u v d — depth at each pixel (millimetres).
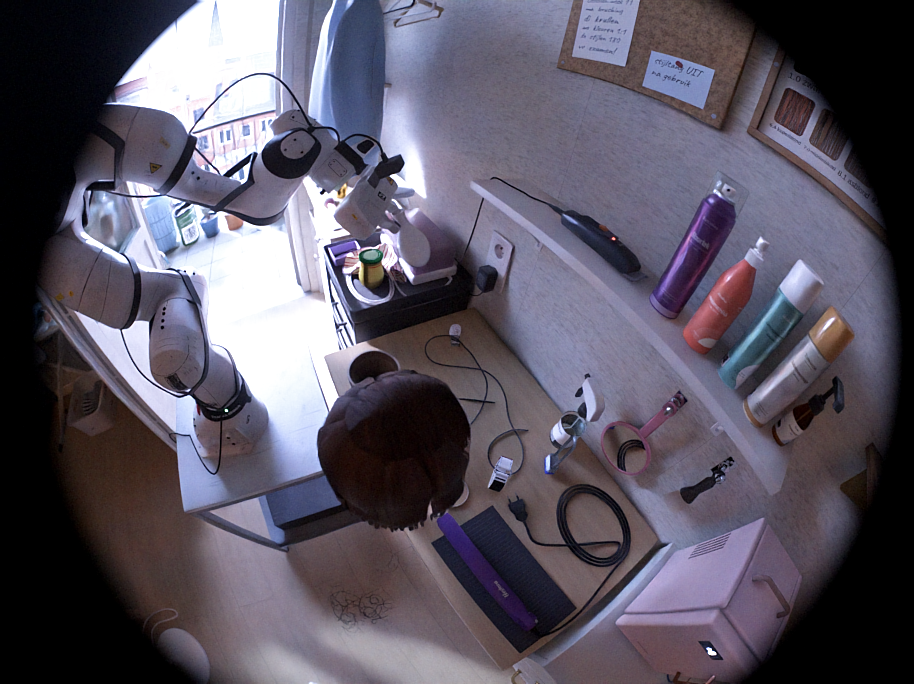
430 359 841
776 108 190
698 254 319
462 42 610
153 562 728
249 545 978
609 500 647
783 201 246
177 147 248
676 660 275
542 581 516
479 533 574
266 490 567
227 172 396
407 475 300
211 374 441
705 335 339
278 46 871
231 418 545
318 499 993
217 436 550
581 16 334
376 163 895
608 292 417
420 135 960
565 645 414
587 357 687
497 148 693
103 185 197
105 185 199
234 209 417
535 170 626
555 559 553
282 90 1022
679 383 497
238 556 927
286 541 934
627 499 657
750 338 288
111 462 919
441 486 333
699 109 284
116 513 774
